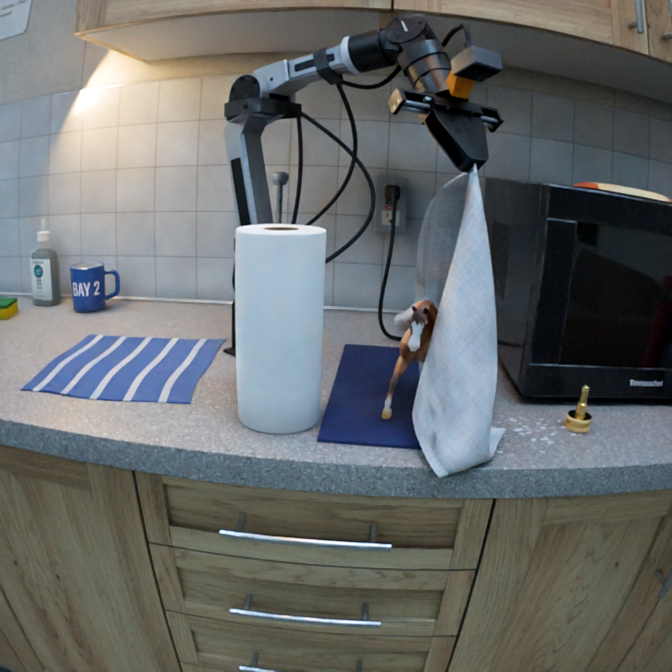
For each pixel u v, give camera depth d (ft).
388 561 2.074
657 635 2.235
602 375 2.231
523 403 2.319
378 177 3.346
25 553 2.276
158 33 2.562
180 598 2.219
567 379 2.244
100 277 3.429
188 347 2.845
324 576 2.115
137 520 2.089
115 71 3.333
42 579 2.326
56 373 2.354
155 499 2.047
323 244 1.885
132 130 3.448
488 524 2.031
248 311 1.862
